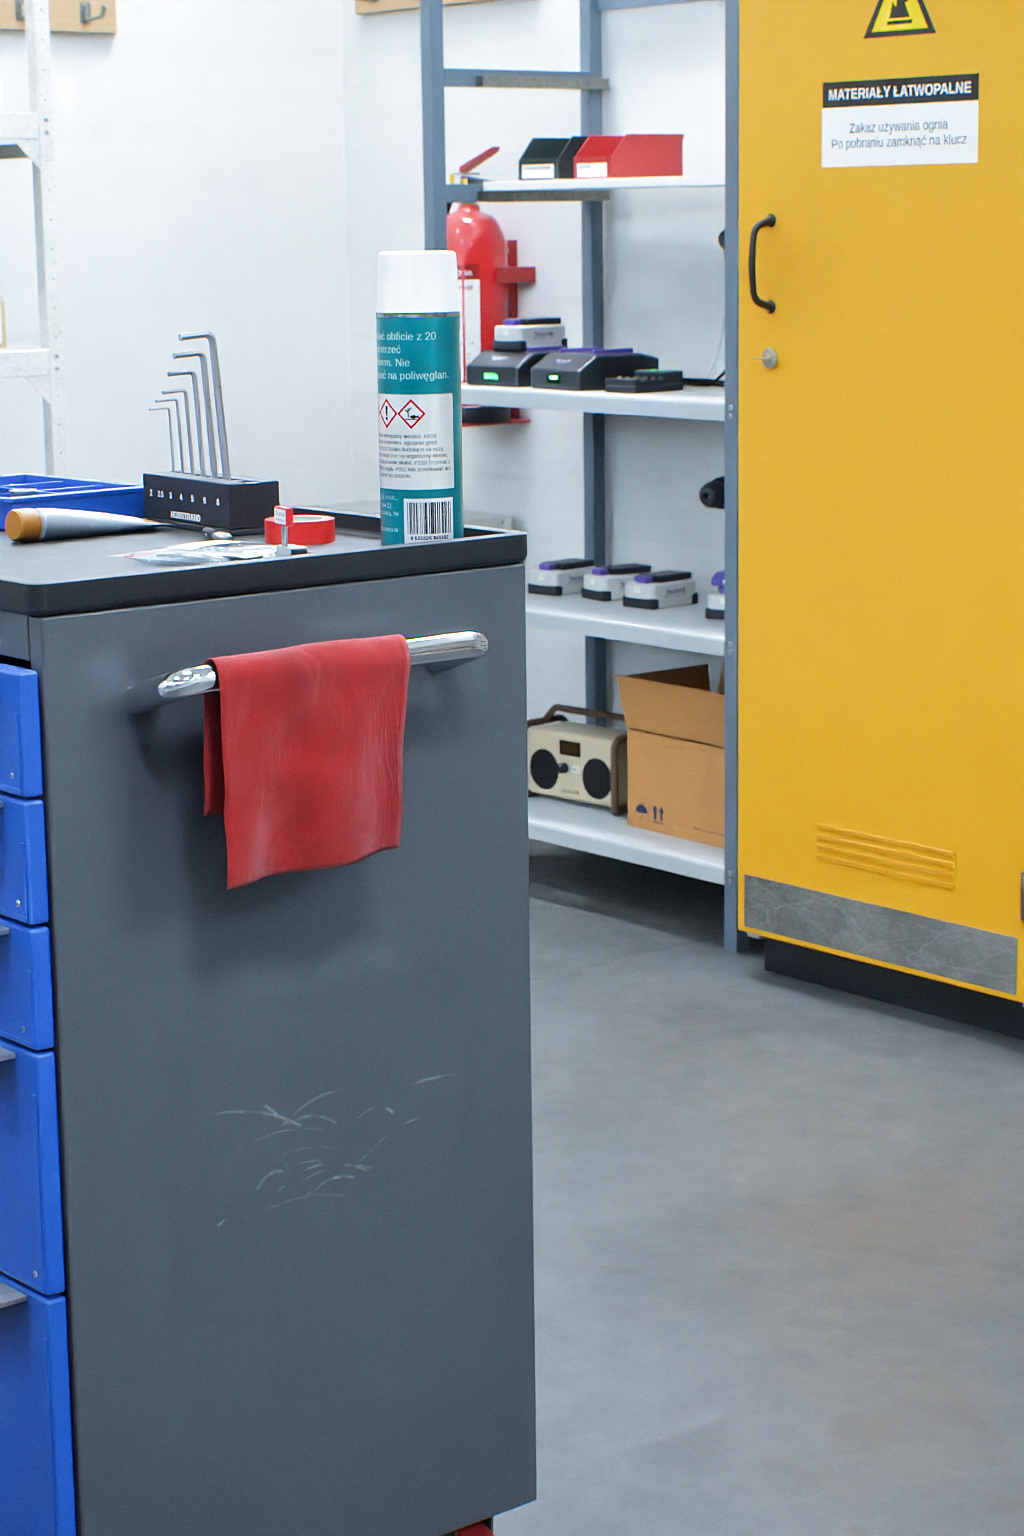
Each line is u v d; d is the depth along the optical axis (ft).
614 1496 9.018
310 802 6.872
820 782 14.459
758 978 15.065
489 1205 7.752
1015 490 13.234
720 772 15.962
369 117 19.333
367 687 6.940
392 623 7.269
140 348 18.785
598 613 16.356
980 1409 9.632
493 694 7.512
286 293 19.453
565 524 18.331
